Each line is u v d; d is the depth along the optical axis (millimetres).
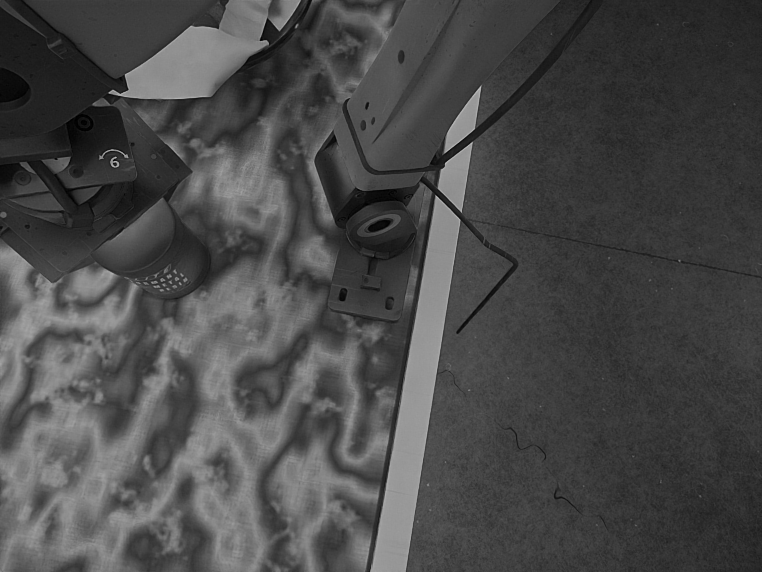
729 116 1376
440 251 516
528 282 1247
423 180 470
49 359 481
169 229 415
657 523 1105
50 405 470
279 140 545
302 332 490
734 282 1252
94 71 182
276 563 437
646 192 1314
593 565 1082
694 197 1311
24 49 169
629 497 1119
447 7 241
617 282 1249
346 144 352
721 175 1329
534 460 1138
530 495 1118
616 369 1193
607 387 1182
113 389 474
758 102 1388
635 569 1081
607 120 1369
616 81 1402
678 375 1190
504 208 1299
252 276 505
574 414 1165
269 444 463
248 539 442
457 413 1163
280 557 438
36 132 205
